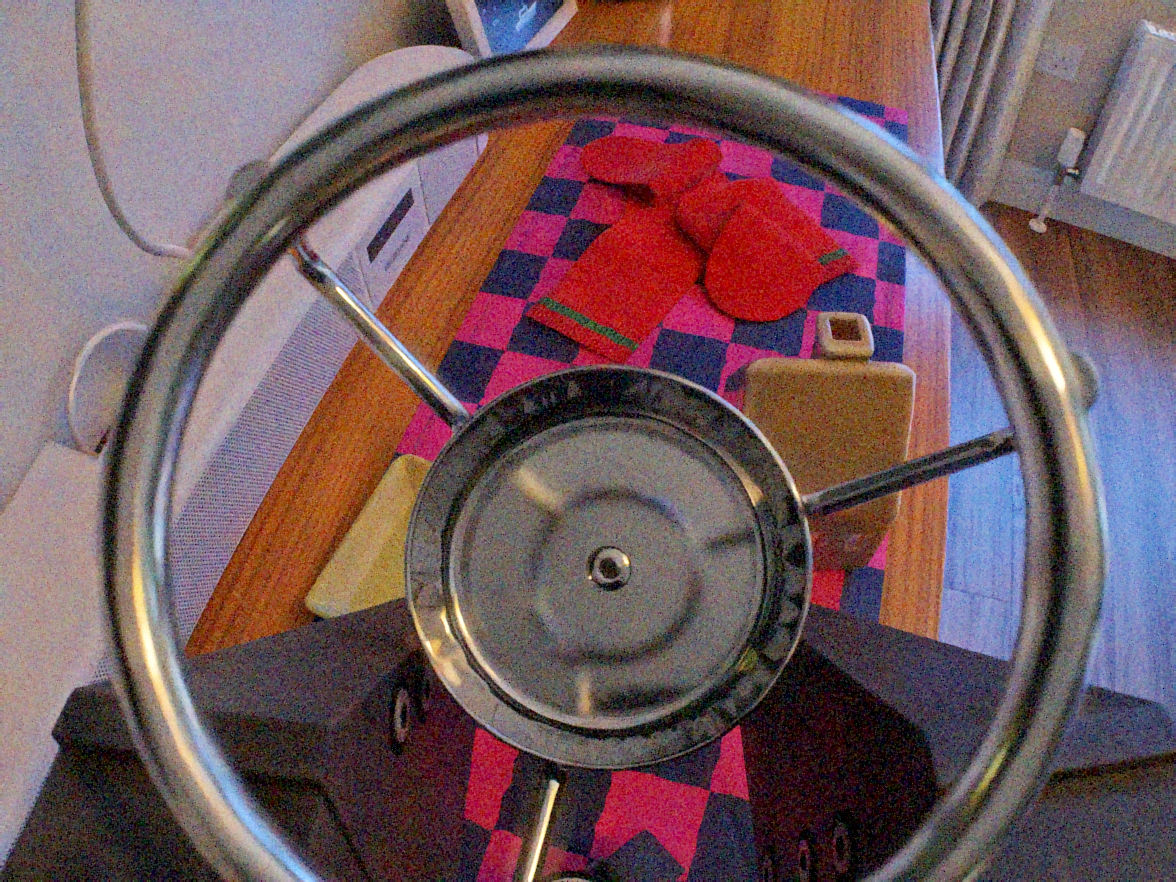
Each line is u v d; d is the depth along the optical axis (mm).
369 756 66
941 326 437
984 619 1109
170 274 389
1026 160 1583
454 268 463
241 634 332
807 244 470
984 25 1280
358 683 69
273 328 345
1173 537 1177
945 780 53
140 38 310
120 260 347
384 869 68
